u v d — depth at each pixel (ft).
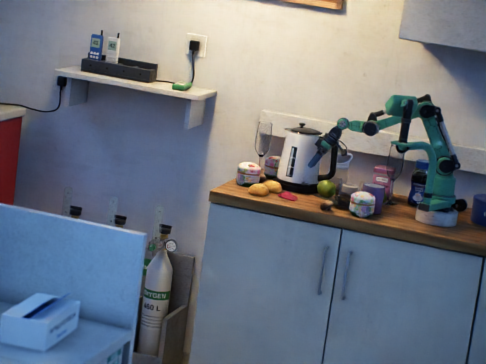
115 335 11.536
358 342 15.845
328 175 16.714
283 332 16.102
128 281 11.685
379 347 15.779
